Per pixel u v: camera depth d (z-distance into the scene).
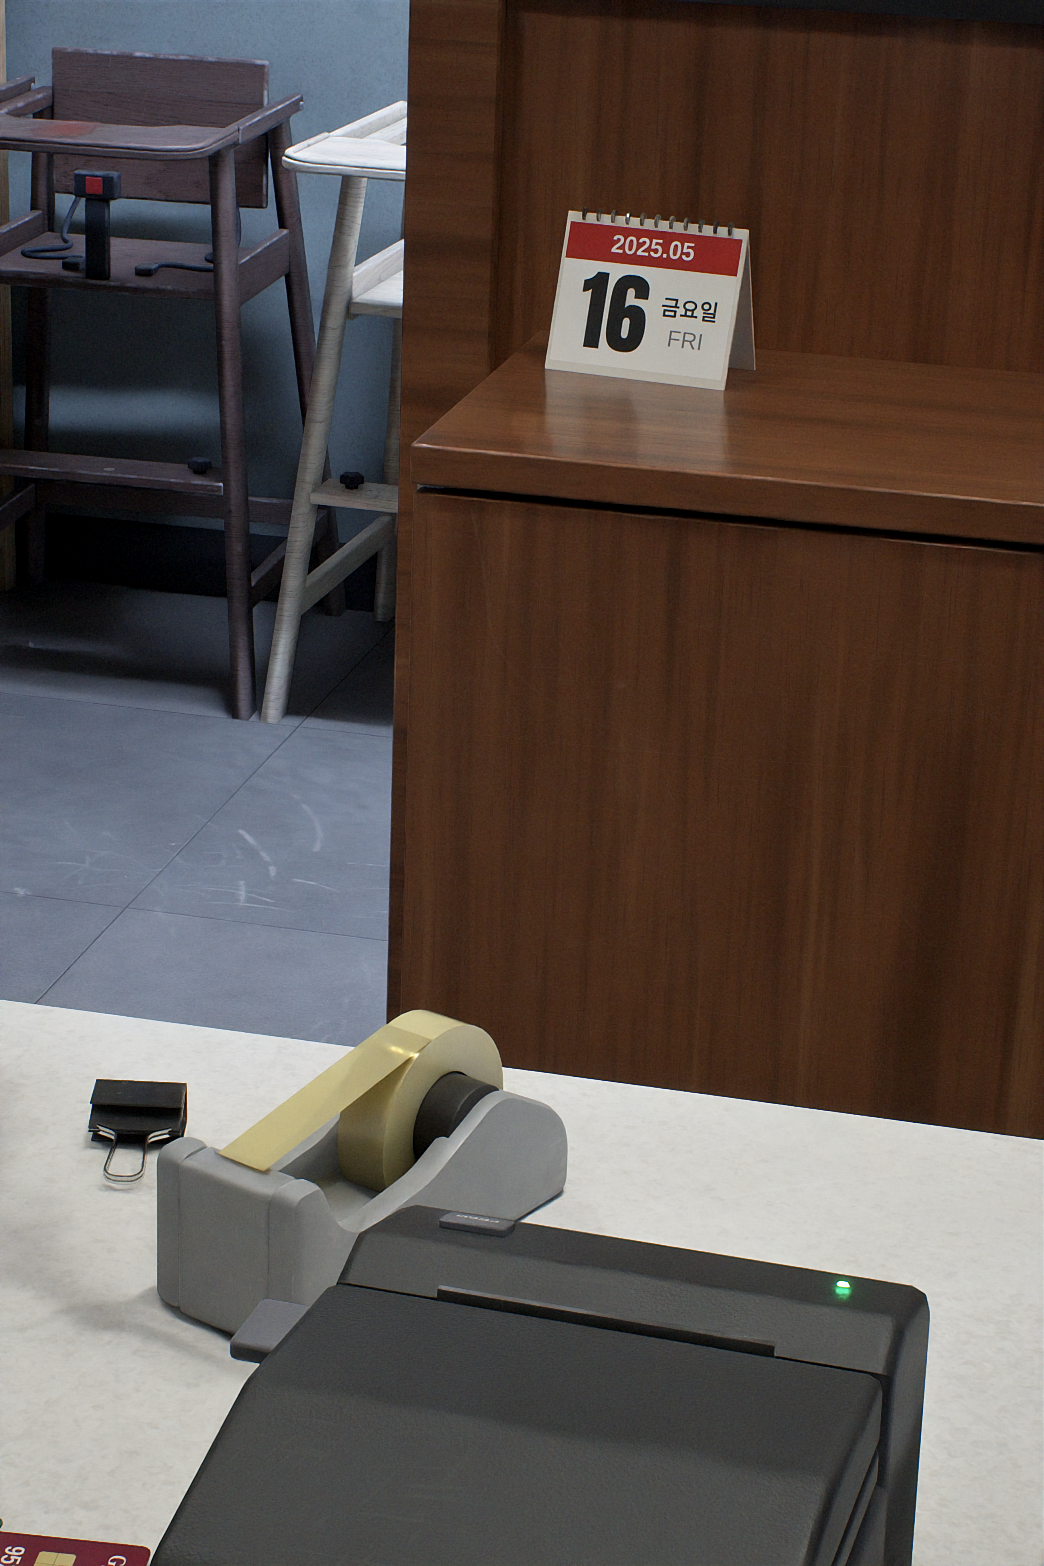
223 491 4.334
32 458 4.415
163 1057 1.238
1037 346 2.442
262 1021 3.492
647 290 2.377
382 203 4.651
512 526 2.192
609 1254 0.853
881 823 2.200
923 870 2.204
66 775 4.167
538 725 2.235
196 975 3.598
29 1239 1.102
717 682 2.195
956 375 2.427
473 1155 1.090
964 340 2.453
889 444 2.228
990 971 2.217
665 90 2.444
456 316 2.520
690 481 2.149
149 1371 1.025
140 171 4.570
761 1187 1.155
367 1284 0.838
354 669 4.603
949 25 2.381
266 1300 0.838
